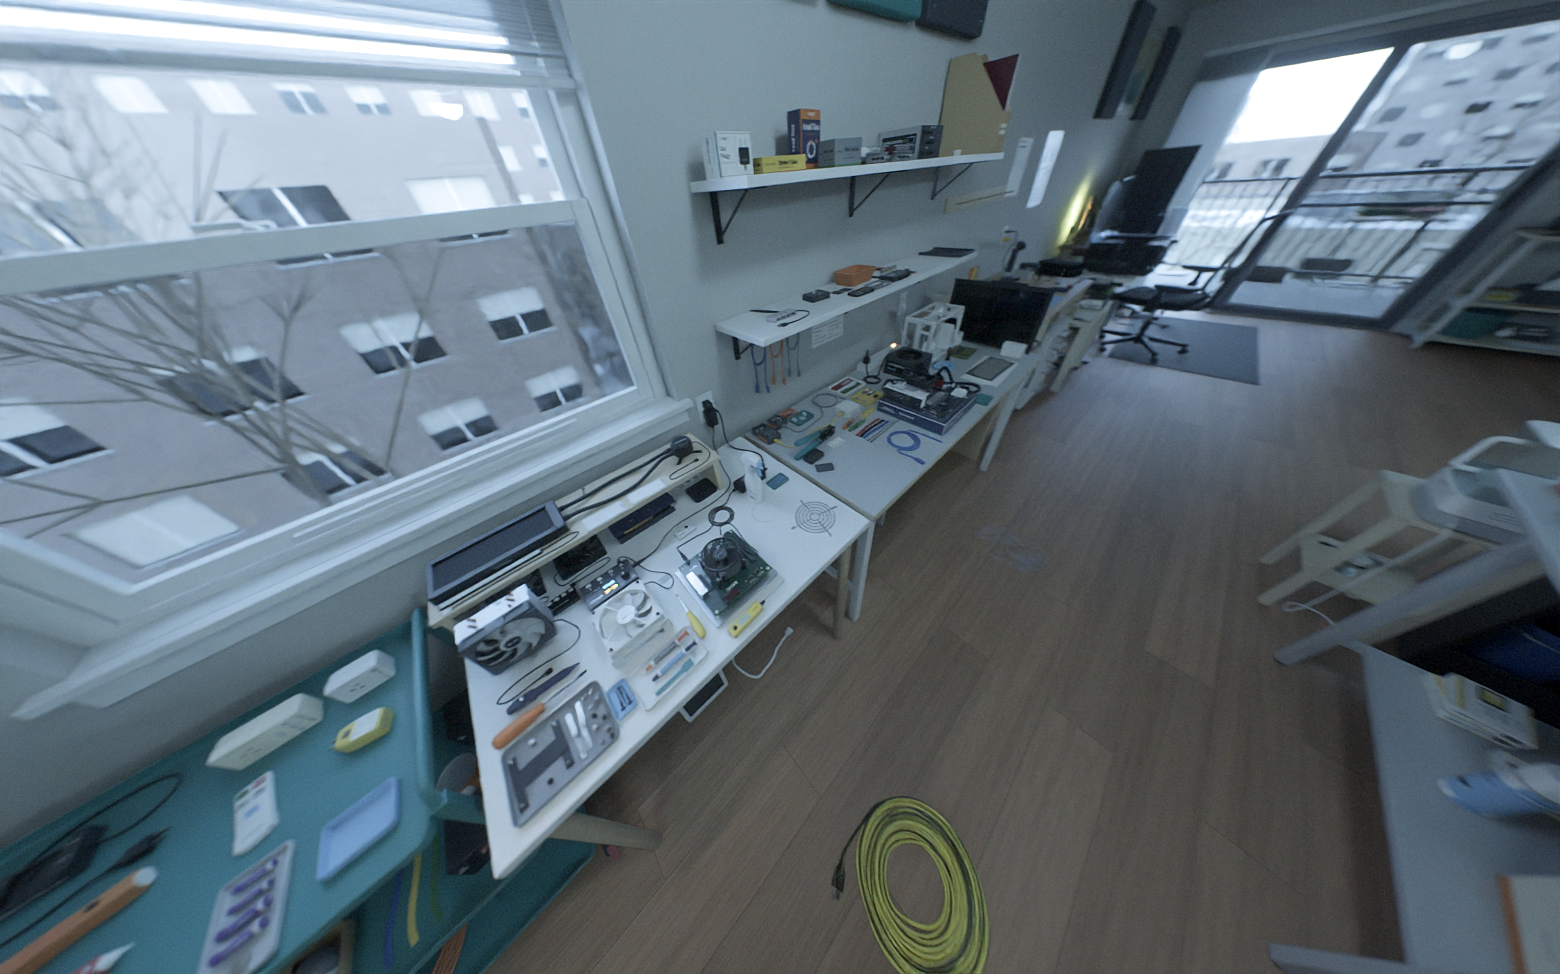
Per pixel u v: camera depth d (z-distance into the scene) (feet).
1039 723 3.814
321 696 2.330
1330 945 2.642
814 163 3.281
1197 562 5.115
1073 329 12.069
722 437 4.498
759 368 4.423
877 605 4.992
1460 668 3.649
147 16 1.401
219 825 1.856
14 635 1.799
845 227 4.393
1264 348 9.943
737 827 3.374
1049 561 5.316
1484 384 7.843
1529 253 8.410
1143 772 3.453
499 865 1.667
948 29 4.006
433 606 2.317
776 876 3.117
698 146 2.872
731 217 3.045
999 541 5.663
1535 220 8.211
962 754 3.664
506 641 2.173
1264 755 3.479
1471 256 8.891
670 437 3.937
